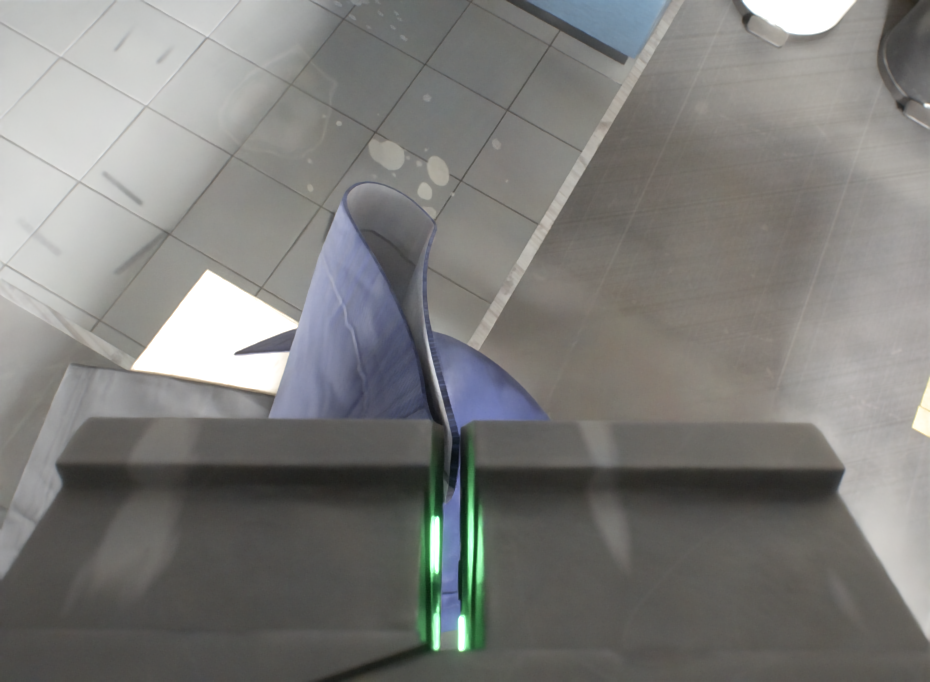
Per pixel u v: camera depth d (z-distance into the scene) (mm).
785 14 1686
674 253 1534
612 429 54
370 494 51
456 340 463
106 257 1381
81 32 1523
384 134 1537
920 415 1488
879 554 1387
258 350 415
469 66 1616
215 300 491
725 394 1450
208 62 1538
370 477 51
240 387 475
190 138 1479
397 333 200
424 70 1598
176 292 1376
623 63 1663
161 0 1571
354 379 212
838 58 1754
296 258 1427
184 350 478
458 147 1549
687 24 1729
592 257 1507
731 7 1762
